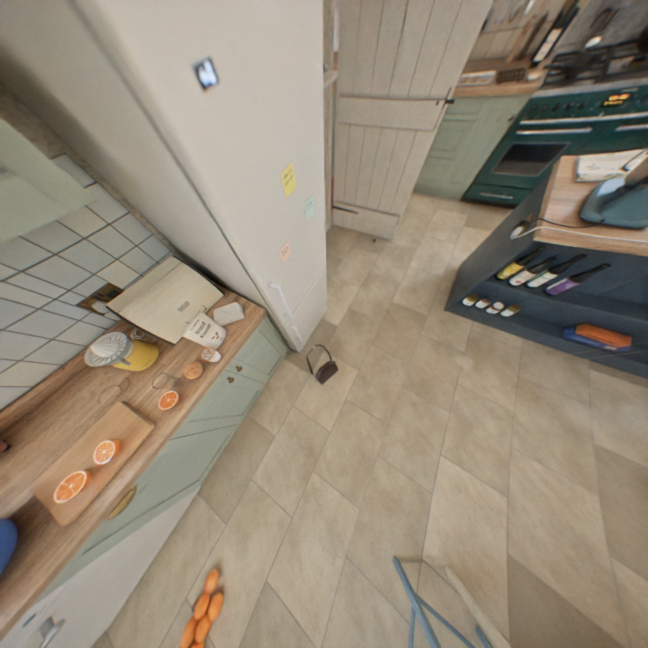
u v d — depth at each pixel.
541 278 1.278
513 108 1.871
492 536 1.199
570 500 1.256
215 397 0.974
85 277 0.780
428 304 1.925
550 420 1.429
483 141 2.079
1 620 0.598
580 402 1.471
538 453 1.352
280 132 0.540
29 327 0.733
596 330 1.429
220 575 1.209
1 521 0.637
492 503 1.256
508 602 1.110
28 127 0.602
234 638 1.119
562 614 1.097
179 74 0.335
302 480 1.361
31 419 0.817
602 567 1.155
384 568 1.166
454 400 1.517
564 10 1.757
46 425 0.801
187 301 0.898
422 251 2.254
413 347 1.734
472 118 2.000
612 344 1.416
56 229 0.685
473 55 2.096
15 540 0.632
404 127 1.521
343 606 1.123
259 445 1.477
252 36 0.406
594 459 1.335
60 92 0.444
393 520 1.243
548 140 1.913
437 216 2.502
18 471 0.741
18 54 0.425
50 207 0.479
